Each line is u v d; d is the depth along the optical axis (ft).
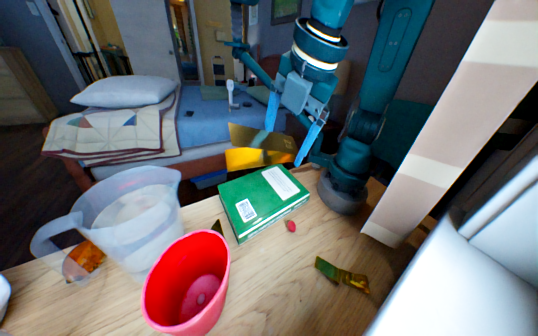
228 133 4.334
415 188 0.698
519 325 0.447
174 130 3.515
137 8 7.792
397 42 0.822
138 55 8.583
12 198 3.943
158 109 3.341
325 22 0.477
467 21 2.325
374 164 3.781
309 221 1.283
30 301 0.753
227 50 14.459
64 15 8.168
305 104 0.669
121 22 7.789
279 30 6.369
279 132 5.512
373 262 1.064
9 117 6.630
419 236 1.270
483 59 0.478
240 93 6.628
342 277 0.967
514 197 0.546
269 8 6.707
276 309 0.818
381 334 0.403
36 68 7.172
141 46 8.470
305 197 1.371
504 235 0.568
